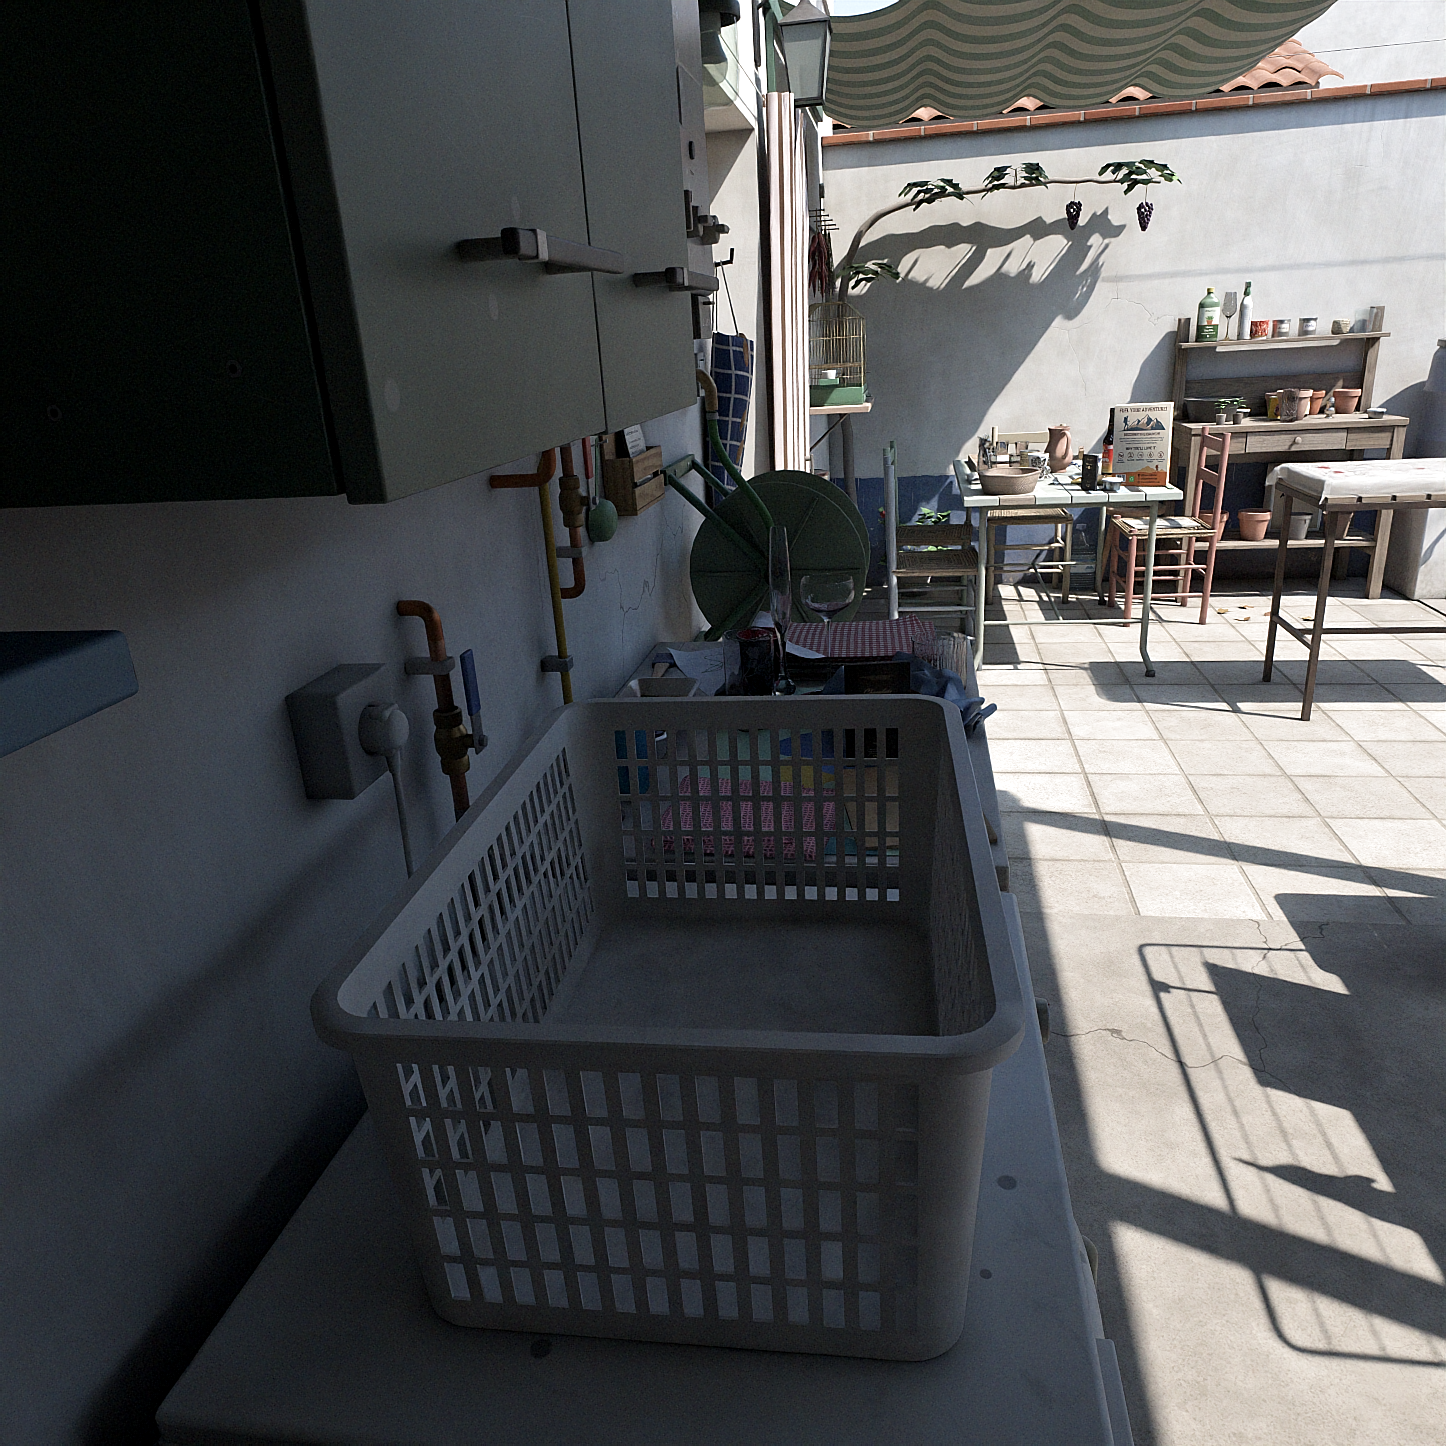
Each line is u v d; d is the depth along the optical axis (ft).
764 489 6.415
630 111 2.264
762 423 11.056
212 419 1.220
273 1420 1.827
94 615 1.982
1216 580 18.527
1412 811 9.782
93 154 1.138
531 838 2.743
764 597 6.634
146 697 2.117
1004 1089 2.505
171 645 2.188
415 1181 1.833
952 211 17.297
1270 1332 4.907
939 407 18.382
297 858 2.637
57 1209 1.900
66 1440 1.921
